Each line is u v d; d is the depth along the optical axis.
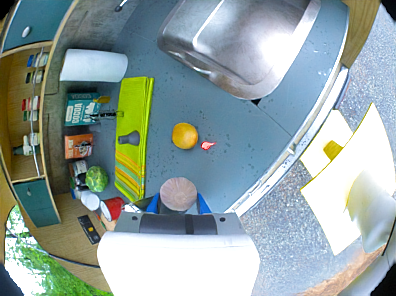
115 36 0.499
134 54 0.446
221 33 0.400
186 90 0.351
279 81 0.242
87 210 0.842
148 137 0.431
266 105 0.265
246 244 0.054
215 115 0.321
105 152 0.594
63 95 0.488
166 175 0.409
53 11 0.105
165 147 0.401
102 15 0.373
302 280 0.875
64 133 0.602
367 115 0.211
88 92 0.592
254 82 0.375
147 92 0.397
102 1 0.312
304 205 0.980
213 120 0.324
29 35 0.083
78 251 0.558
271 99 0.259
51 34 0.166
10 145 0.271
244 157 0.297
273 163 0.268
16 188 0.243
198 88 0.334
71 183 0.682
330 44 0.167
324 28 0.162
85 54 0.334
